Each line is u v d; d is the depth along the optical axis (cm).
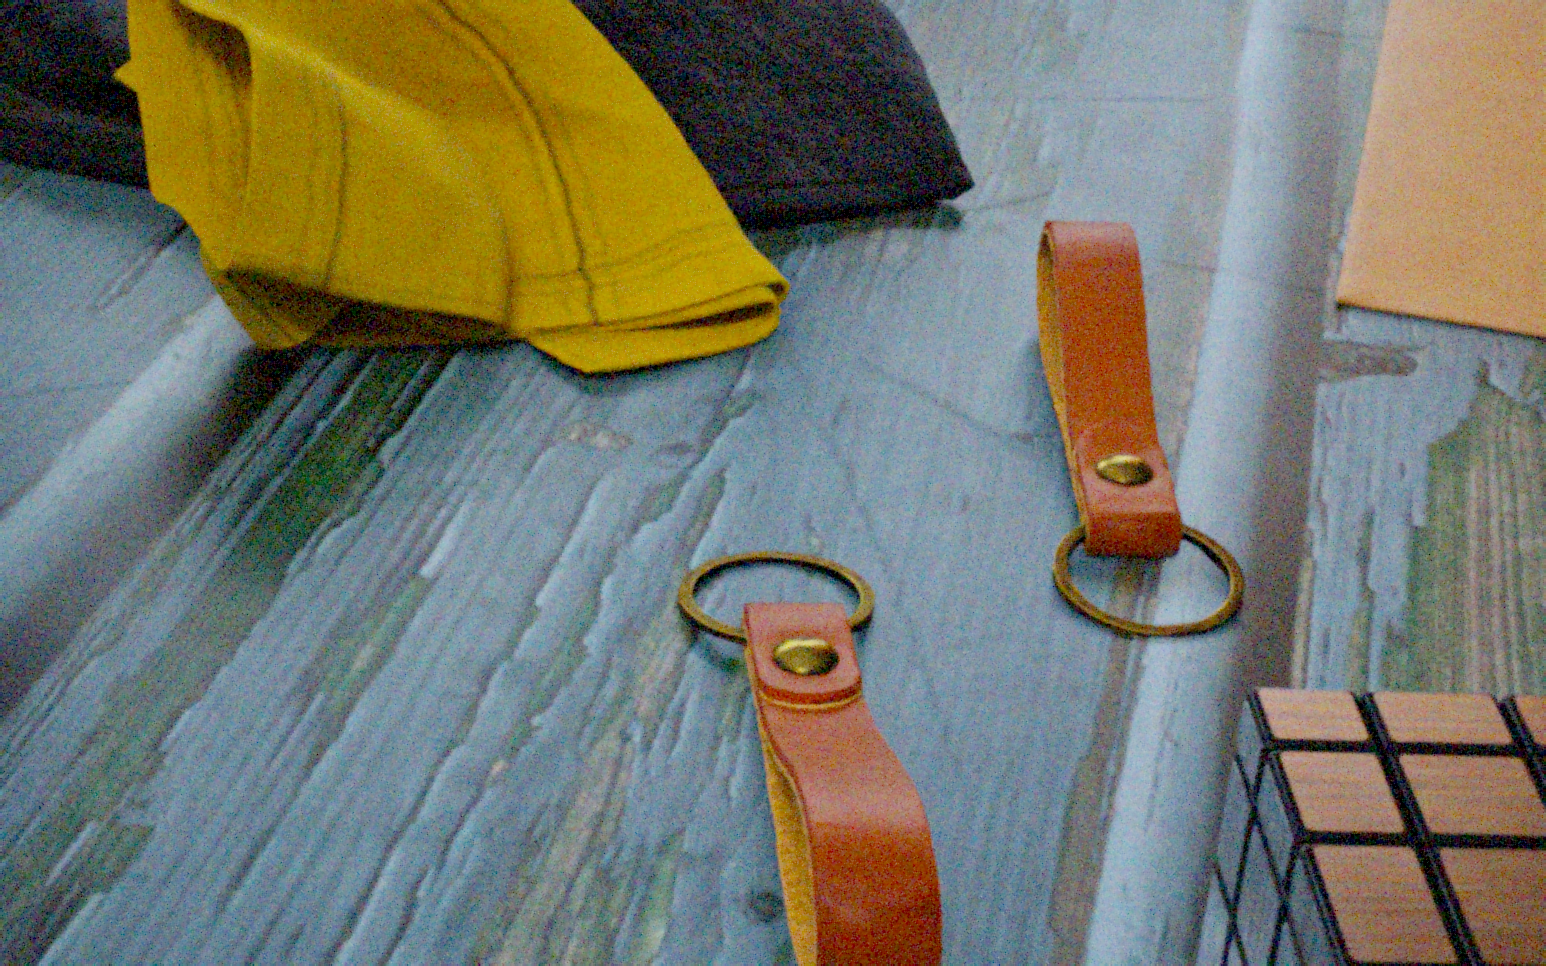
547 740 42.1
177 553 46.3
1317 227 61.5
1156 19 73.3
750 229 59.5
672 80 59.7
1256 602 47.0
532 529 47.7
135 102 61.6
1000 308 56.8
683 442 50.8
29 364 52.0
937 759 42.3
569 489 49.0
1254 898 33.7
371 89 54.3
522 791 40.9
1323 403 53.9
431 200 52.2
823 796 37.0
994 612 46.2
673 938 38.1
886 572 47.2
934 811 41.1
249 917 38.0
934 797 41.4
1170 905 39.5
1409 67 70.9
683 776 41.5
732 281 54.7
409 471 49.3
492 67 57.9
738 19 61.6
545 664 44.0
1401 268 59.6
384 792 40.7
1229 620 46.5
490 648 44.3
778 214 59.2
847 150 60.9
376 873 39.0
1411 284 58.8
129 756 41.1
